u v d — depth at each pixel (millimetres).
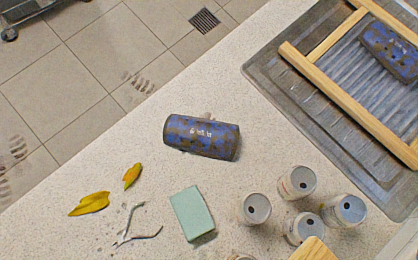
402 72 919
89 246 809
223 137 858
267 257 810
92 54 1980
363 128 918
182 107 921
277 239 823
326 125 918
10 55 1965
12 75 1928
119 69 1955
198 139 861
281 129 908
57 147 1808
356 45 965
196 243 816
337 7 1031
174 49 2004
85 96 1900
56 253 803
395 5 1040
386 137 875
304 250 334
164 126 876
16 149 1800
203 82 945
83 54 1979
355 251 819
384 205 850
